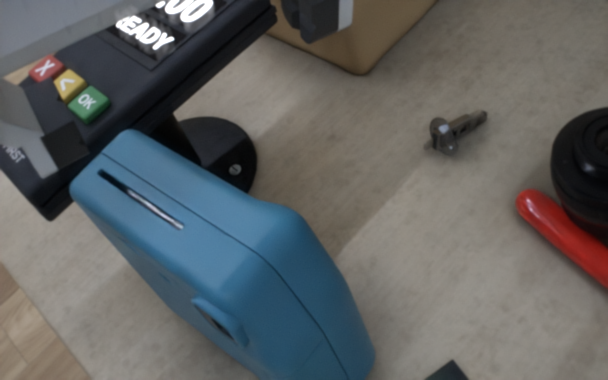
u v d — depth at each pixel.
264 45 0.505
